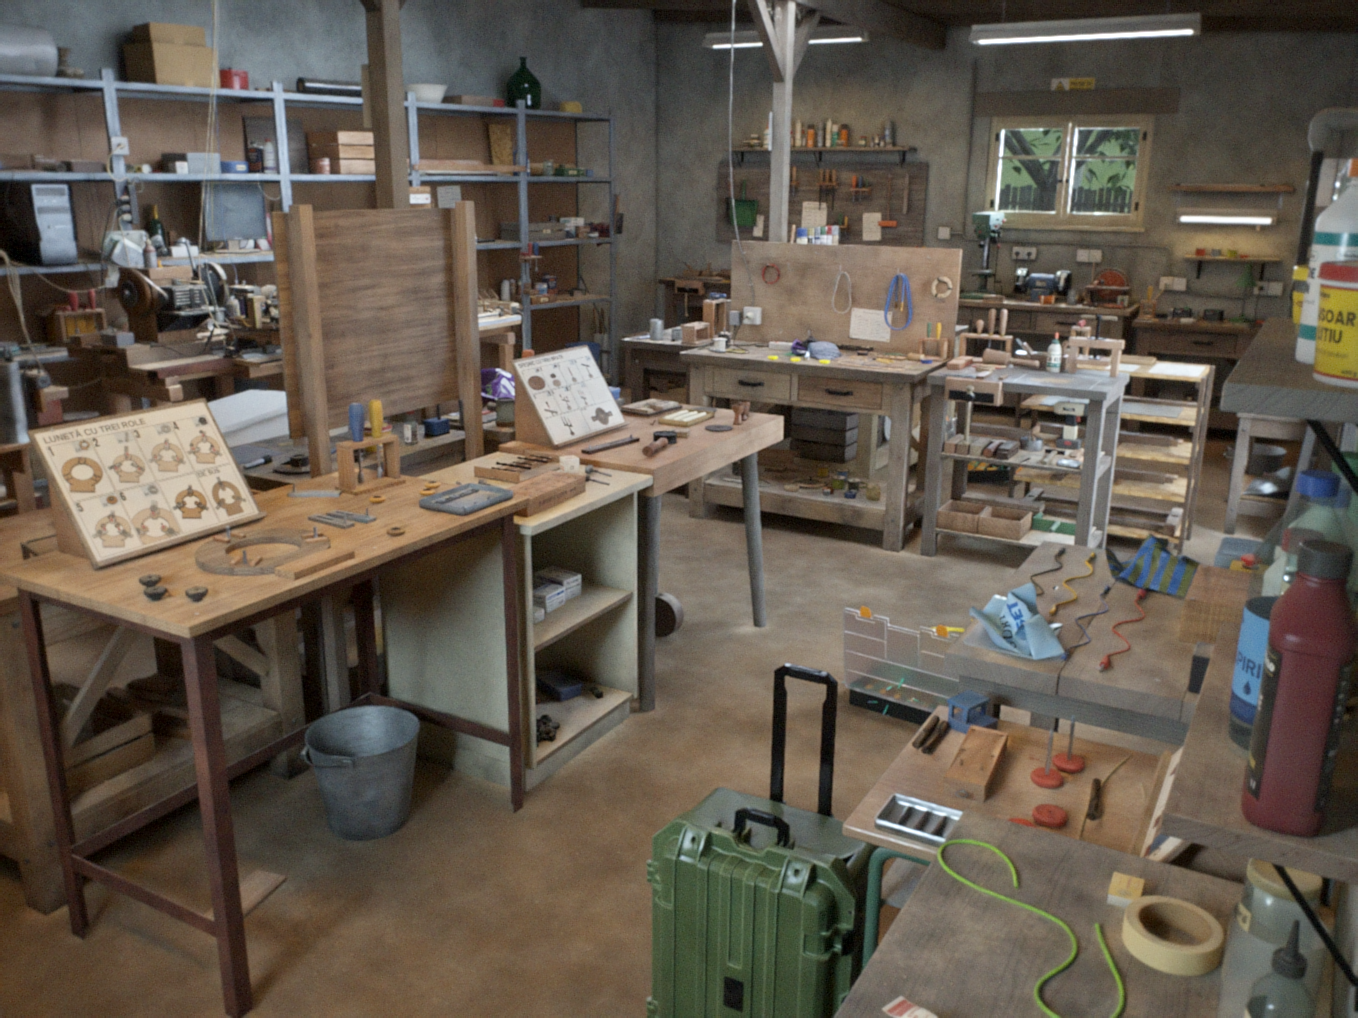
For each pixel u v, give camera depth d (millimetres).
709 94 9592
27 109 6096
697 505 5928
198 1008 2434
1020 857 1487
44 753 2533
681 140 9819
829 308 5855
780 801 2258
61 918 2723
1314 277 928
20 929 2682
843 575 5120
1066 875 1450
